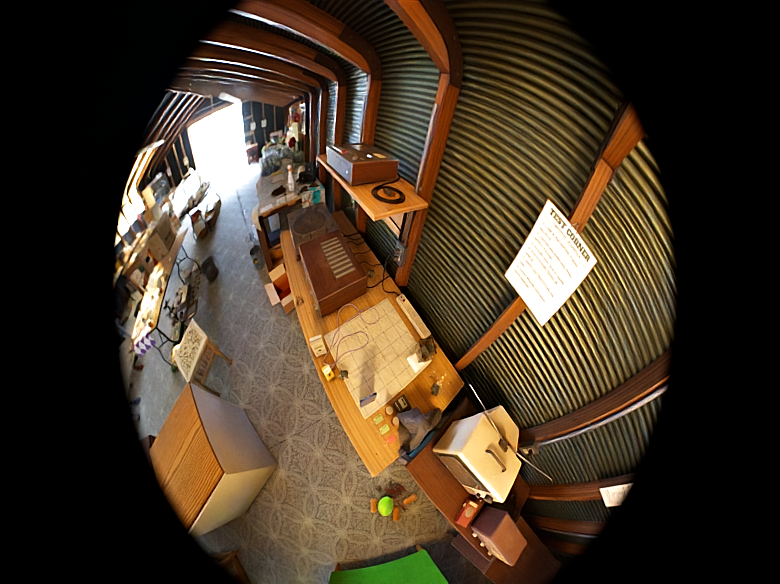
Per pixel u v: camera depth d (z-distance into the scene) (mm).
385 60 527
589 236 256
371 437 634
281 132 4780
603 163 115
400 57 463
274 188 1544
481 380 884
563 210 314
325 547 566
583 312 323
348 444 1206
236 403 1019
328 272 894
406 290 1260
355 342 866
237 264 1888
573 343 372
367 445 610
